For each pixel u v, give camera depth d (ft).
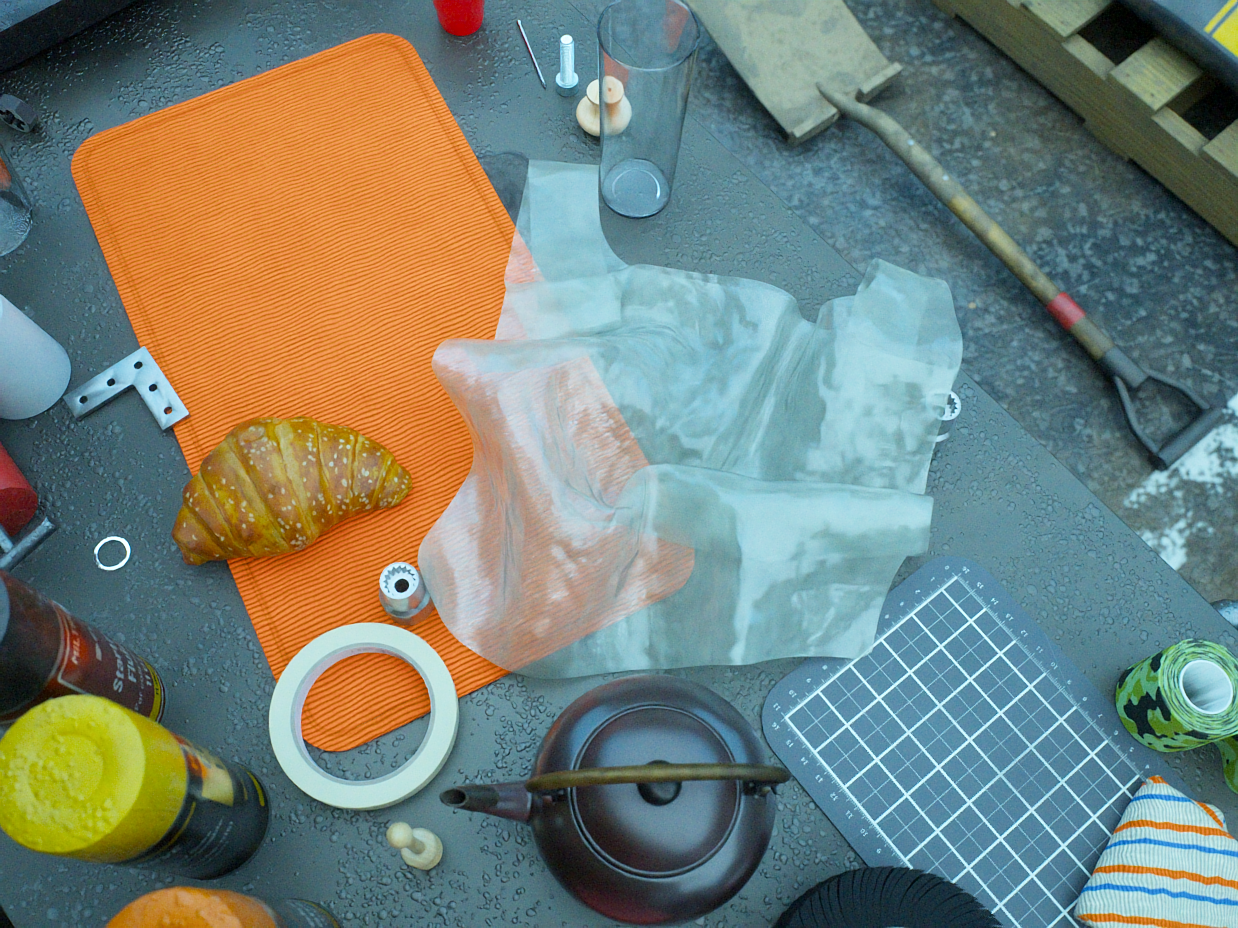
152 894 1.444
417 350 2.467
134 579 2.270
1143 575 2.332
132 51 2.766
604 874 1.836
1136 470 5.508
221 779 1.839
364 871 2.077
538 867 2.088
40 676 1.684
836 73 6.301
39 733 1.511
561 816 1.869
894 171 6.130
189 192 2.603
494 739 2.173
